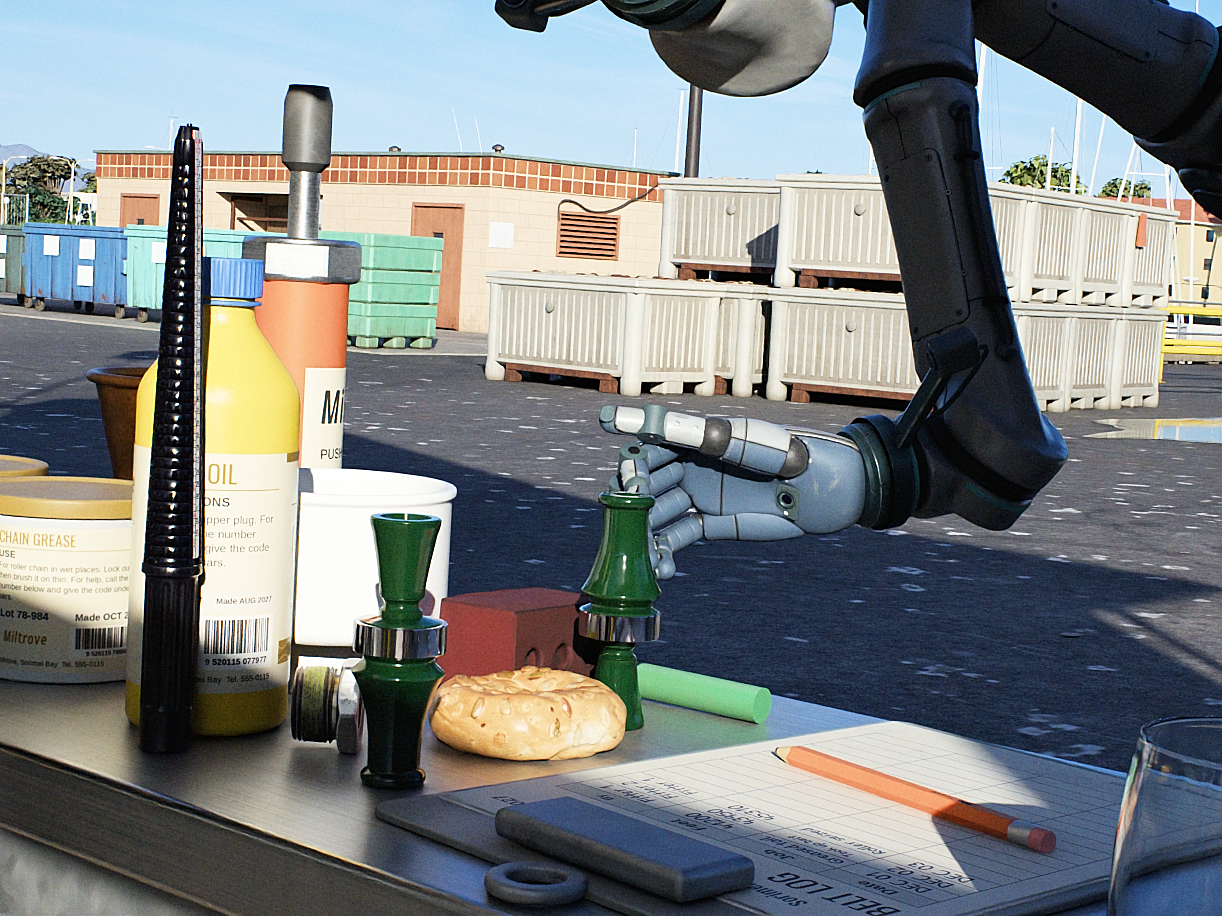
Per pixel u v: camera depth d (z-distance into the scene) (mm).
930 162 1240
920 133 1247
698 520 1203
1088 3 1340
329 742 906
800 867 752
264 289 1135
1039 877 757
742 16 854
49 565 1001
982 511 1195
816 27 878
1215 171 1396
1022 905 726
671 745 957
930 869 759
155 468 875
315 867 755
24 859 1046
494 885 707
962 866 766
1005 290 1232
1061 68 1355
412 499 988
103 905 1003
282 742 918
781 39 884
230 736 920
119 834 833
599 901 710
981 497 1190
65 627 1006
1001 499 1194
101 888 1003
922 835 805
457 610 1009
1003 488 1192
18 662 1007
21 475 1115
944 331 1220
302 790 839
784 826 807
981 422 1178
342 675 898
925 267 1234
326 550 974
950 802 830
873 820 824
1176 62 1361
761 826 805
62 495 1027
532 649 1005
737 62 898
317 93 1137
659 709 1034
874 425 1180
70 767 858
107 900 1000
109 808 837
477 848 758
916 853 779
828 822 816
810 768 896
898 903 715
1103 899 752
